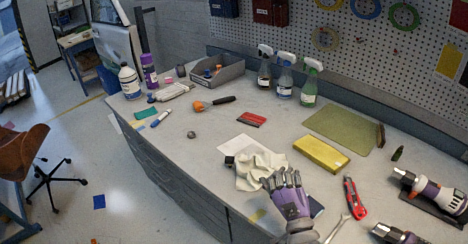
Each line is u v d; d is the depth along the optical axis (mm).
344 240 527
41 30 3843
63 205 1537
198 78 1230
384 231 467
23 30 3384
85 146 2140
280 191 518
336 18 839
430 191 533
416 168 695
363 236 525
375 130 886
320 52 992
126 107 1111
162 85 1269
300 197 500
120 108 1107
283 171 577
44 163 1925
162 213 1546
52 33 4093
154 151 984
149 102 1122
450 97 632
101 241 1311
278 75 1241
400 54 723
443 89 644
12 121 2596
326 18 871
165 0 1571
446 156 713
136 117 1029
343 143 840
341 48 905
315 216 590
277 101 1092
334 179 711
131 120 1021
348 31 836
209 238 1382
